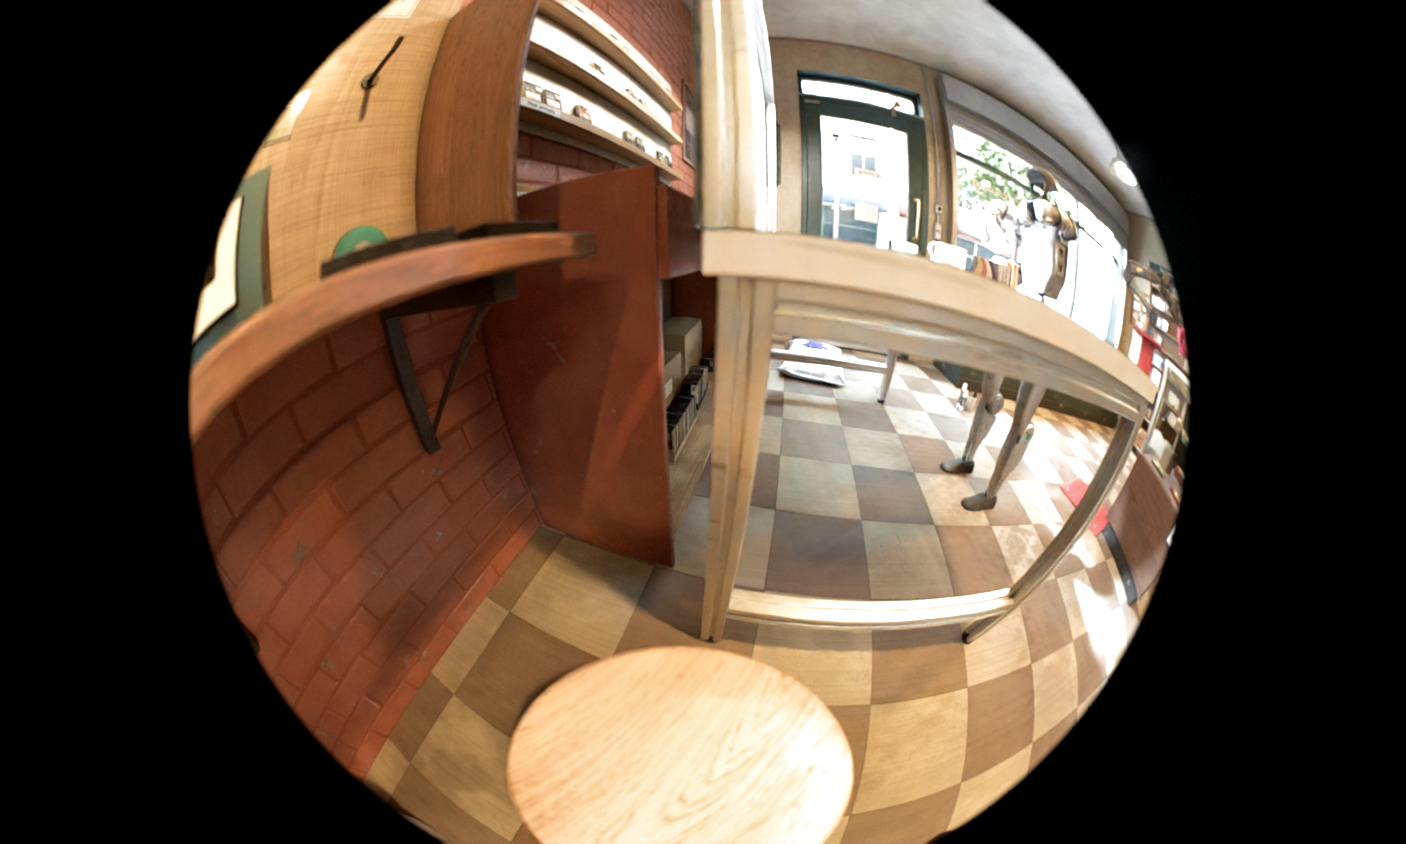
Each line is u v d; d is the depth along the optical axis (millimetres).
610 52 567
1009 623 386
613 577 735
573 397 579
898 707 339
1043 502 718
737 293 232
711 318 1705
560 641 553
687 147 1537
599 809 76
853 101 1388
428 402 473
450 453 538
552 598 657
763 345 246
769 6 784
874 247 177
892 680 409
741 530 354
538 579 702
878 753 250
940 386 1811
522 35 150
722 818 74
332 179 132
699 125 171
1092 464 764
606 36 464
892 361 1465
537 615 605
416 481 448
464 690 365
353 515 295
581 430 615
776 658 528
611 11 459
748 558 792
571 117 539
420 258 124
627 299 455
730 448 314
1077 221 816
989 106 718
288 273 123
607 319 481
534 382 594
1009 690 203
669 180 1377
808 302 220
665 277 423
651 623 622
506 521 722
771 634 585
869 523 861
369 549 317
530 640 539
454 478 550
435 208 314
